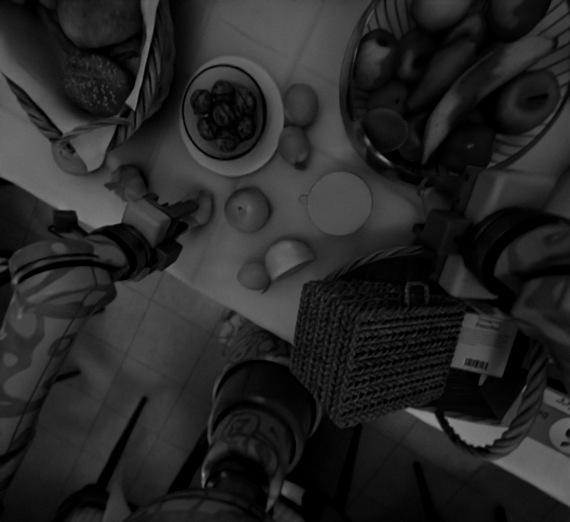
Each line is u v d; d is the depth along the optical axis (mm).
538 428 359
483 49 386
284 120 469
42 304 278
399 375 332
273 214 520
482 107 403
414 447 1397
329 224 418
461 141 368
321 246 519
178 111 508
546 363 279
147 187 542
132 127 376
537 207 244
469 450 353
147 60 399
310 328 344
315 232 516
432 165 469
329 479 1497
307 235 519
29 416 329
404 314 309
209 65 469
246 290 555
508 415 366
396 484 1449
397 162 458
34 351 297
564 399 348
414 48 384
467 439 554
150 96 377
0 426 311
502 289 240
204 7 472
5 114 554
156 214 368
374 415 328
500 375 381
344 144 481
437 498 1432
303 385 810
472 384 504
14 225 1462
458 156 374
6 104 550
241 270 499
